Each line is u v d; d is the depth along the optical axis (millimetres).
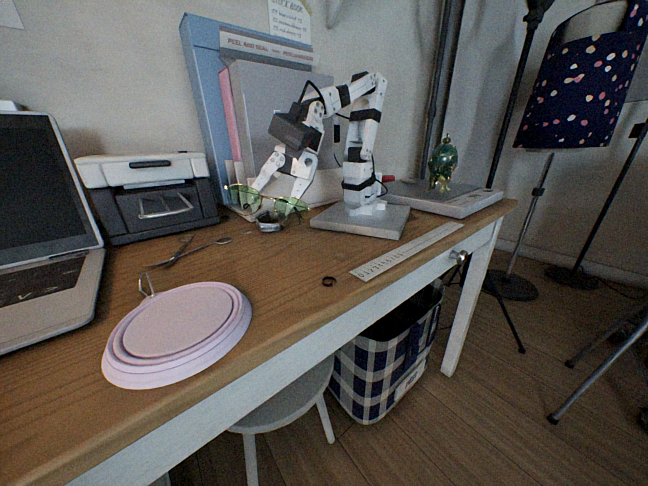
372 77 374
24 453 137
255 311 246
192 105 606
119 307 258
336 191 645
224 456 712
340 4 710
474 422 779
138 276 318
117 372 174
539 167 1632
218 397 224
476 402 837
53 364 192
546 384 891
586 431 747
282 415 411
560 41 972
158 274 322
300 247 392
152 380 172
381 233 413
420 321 697
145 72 533
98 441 143
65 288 275
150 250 396
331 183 624
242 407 249
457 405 829
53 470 133
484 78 1220
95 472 173
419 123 1243
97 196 372
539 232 1728
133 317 224
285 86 487
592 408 809
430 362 991
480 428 762
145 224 424
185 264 347
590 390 866
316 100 328
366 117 407
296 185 341
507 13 1163
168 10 525
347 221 454
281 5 662
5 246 322
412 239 411
